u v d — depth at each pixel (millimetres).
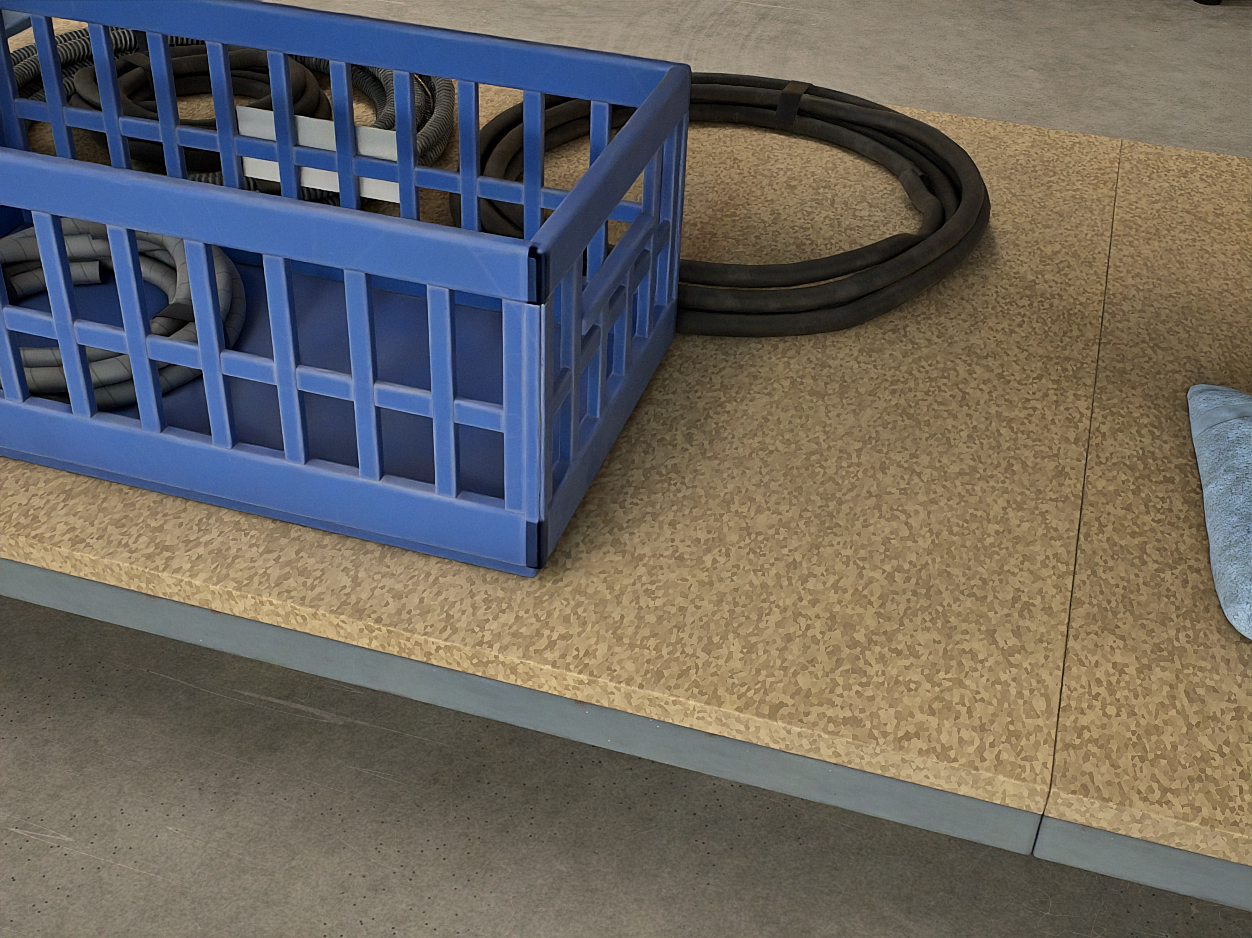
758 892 928
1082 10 2321
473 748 1017
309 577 809
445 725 1034
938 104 1986
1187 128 1951
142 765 994
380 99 1313
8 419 858
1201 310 1089
